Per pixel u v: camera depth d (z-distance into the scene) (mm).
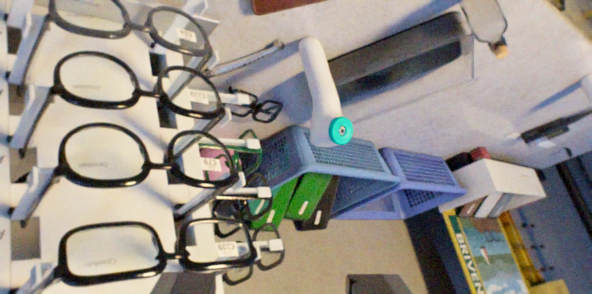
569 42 822
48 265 276
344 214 1171
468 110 1003
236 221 350
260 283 942
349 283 132
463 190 1202
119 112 448
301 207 1025
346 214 1176
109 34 351
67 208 384
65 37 450
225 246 331
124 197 415
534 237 2049
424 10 636
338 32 636
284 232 1047
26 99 321
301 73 711
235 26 576
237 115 719
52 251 364
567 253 2242
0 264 341
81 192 395
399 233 1356
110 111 443
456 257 1518
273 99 764
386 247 1283
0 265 341
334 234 1160
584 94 1075
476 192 1219
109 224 294
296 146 839
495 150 1324
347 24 625
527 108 1074
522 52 815
